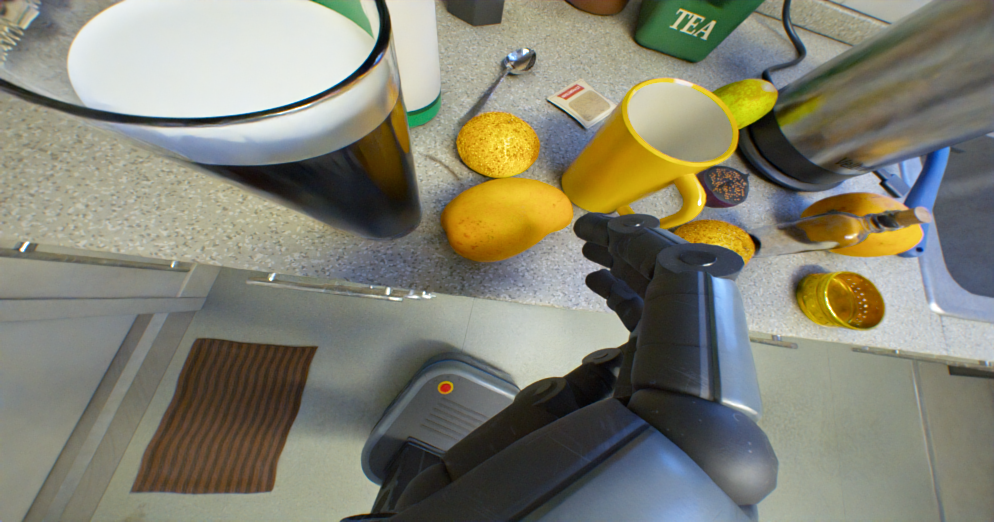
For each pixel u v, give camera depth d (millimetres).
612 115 153
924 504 1261
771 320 244
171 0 73
